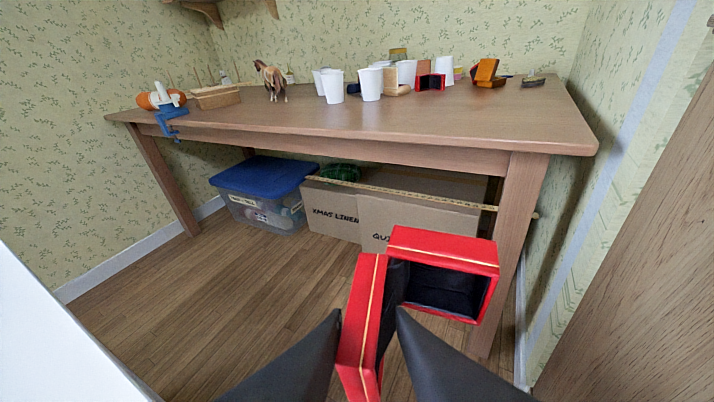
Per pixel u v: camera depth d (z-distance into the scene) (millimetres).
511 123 517
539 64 947
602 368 375
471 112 612
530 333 762
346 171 1279
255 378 62
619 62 502
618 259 389
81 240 1262
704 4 294
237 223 1685
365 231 1122
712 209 245
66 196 1192
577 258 519
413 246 139
